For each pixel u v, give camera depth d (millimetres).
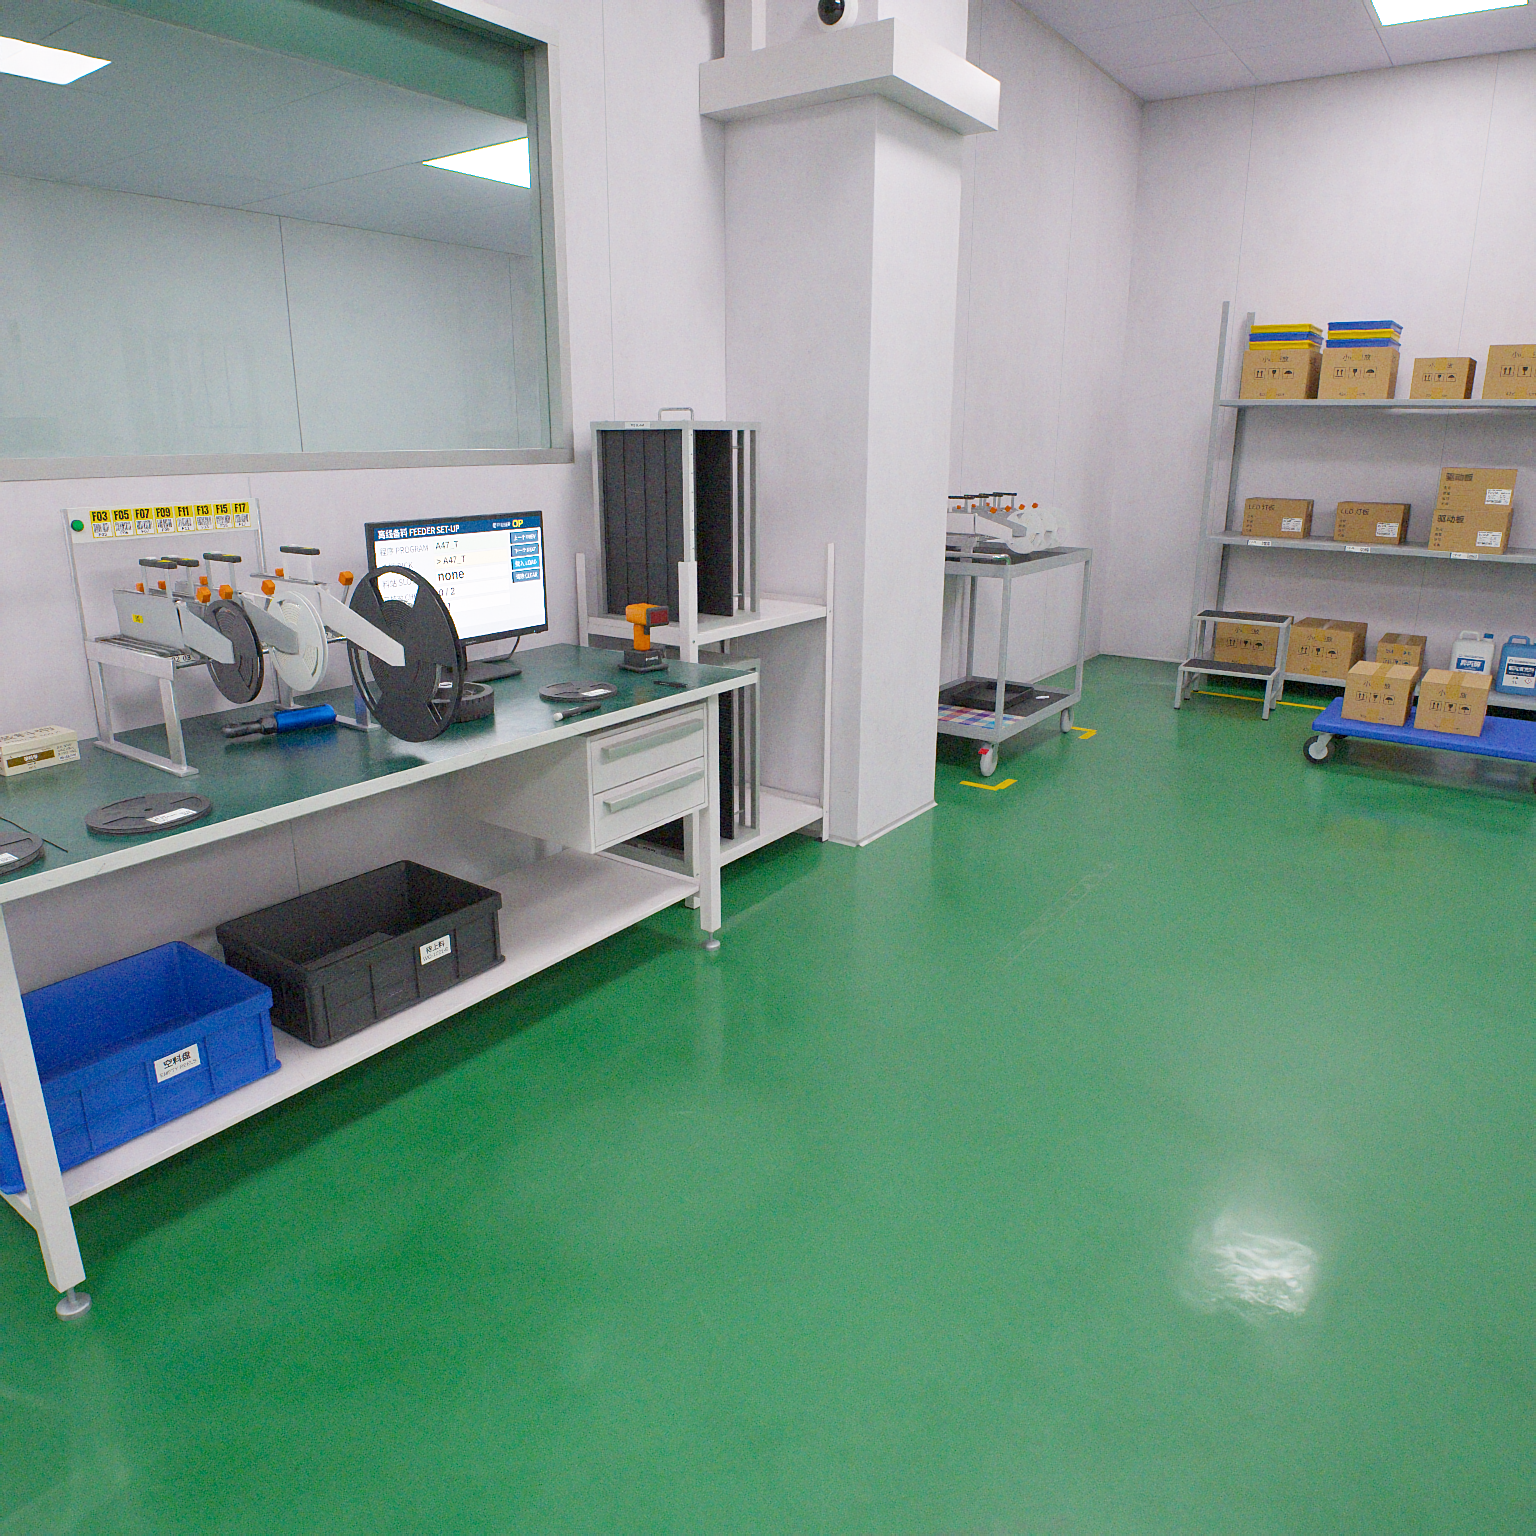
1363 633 5906
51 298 3538
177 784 1853
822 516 3476
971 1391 1560
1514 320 5371
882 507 3452
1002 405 5284
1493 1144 2106
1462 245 5424
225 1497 1384
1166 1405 1533
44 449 3602
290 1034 2158
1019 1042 2485
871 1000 2672
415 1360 1608
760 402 3514
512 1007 2630
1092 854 3616
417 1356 1615
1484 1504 1371
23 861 1489
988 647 5617
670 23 3103
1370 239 5652
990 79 3321
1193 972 2811
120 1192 1959
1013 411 5397
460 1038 2491
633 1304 1721
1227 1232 1878
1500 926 3071
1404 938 3000
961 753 4773
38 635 2052
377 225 4330
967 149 4605
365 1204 1942
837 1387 1568
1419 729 4447
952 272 3567
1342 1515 1363
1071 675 6362
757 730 3333
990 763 4417
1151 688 6040
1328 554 6124
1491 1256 1809
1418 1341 1637
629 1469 1437
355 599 2058
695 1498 1396
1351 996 2685
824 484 3445
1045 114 5153
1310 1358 1610
